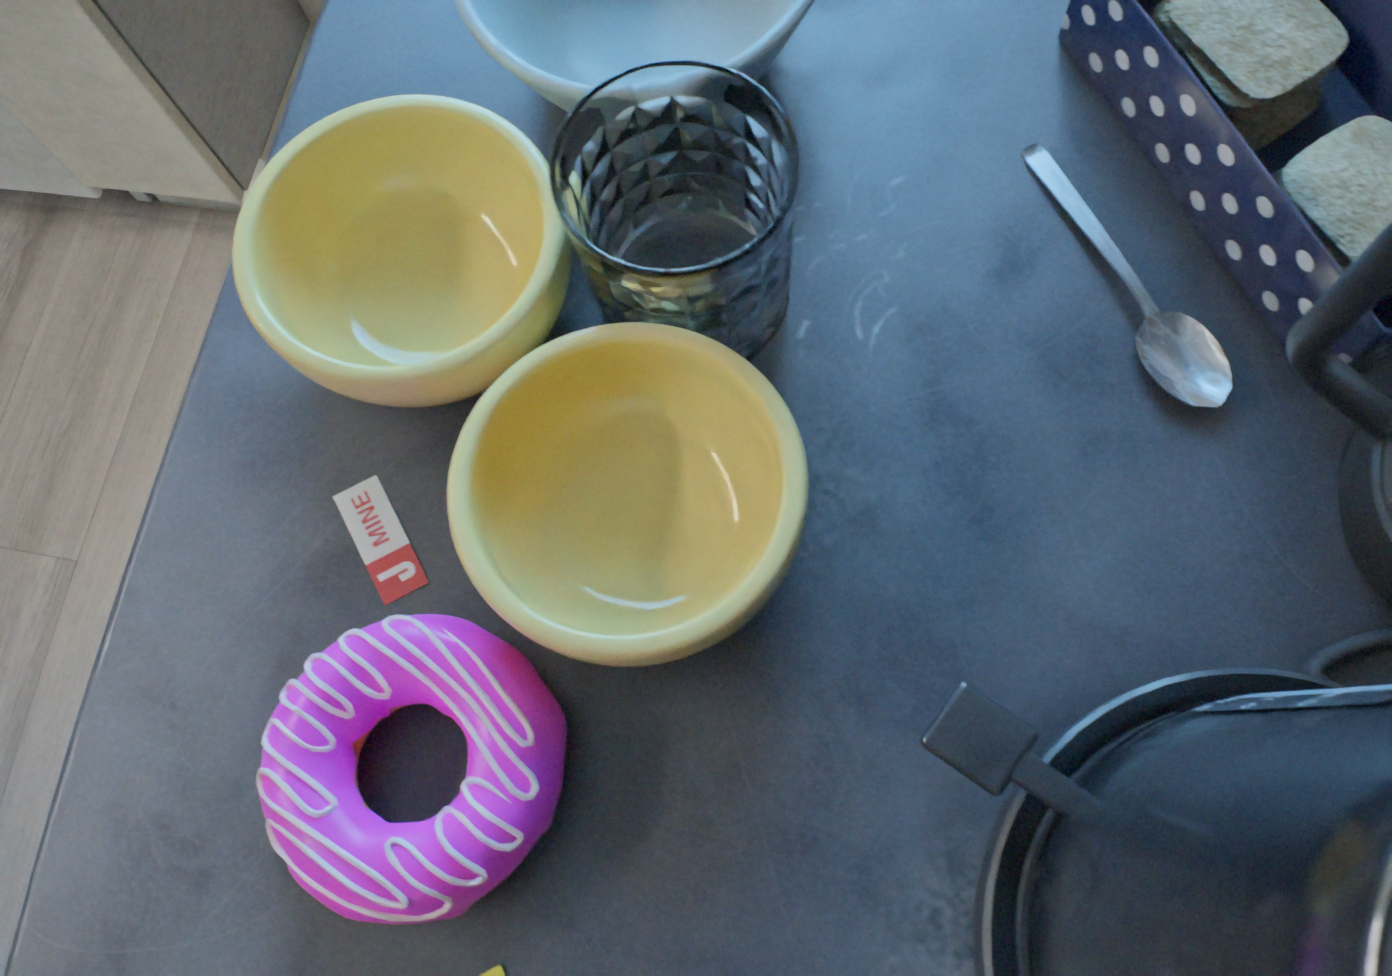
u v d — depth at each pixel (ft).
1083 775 1.186
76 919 1.296
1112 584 1.350
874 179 1.537
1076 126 1.545
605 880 1.279
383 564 1.406
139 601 1.410
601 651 1.157
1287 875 0.696
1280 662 1.312
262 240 1.350
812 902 1.260
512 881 1.284
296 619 1.392
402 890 1.181
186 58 3.982
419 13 1.664
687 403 1.360
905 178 1.535
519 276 1.465
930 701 1.320
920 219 1.515
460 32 1.649
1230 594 1.339
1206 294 1.458
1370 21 1.451
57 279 5.029
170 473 1.461
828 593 1.365
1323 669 1.283
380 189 1.473
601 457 1.387
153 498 1.453
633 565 1.349
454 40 1.645
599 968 1.251
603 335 1.266
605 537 1.363
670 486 1.378
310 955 1.272
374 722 1.282
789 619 1.358
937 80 1.579
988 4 1.614
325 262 1.459
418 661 1.255
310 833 1.197
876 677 1.332
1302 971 0.646
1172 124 1.431
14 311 4.993
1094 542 1.367
